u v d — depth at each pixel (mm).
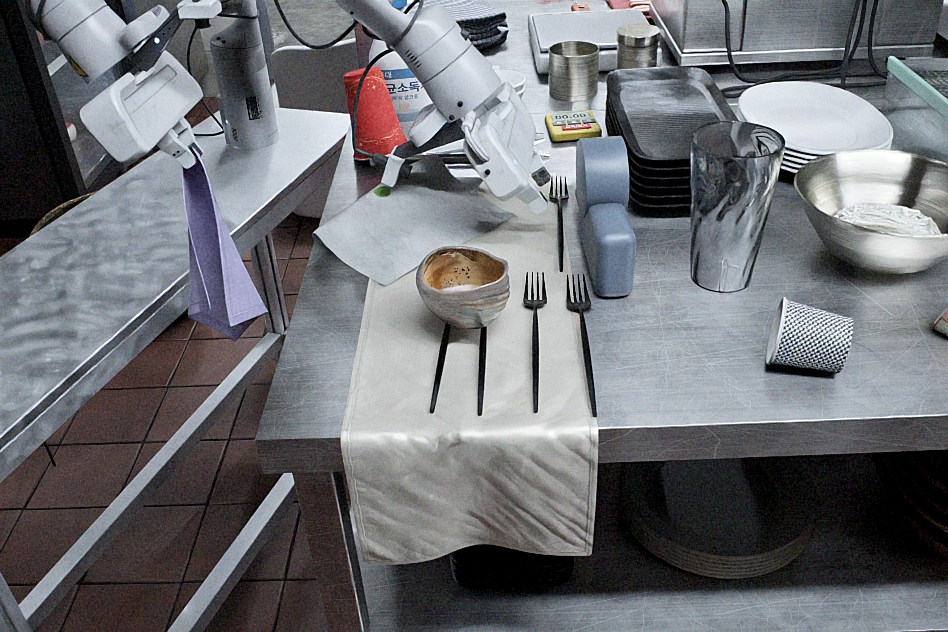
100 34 927
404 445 742
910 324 834
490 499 783
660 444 749
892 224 889
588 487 764
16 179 2647
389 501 772
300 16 4893
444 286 866
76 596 1684
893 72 1135
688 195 1001
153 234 1385
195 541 1785
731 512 1039
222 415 2100
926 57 1430
